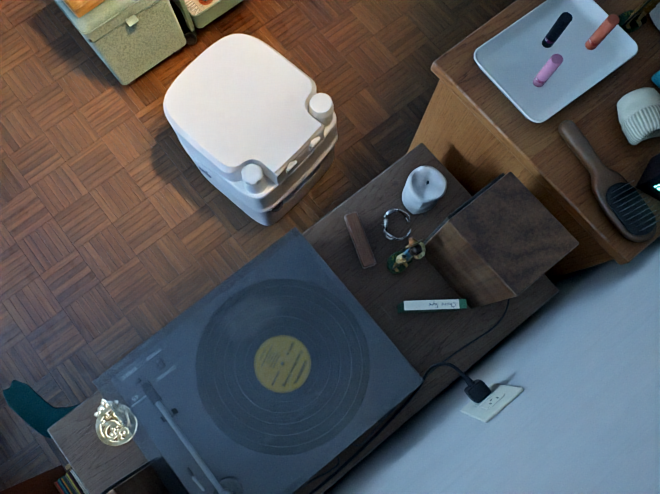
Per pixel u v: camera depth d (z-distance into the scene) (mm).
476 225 695
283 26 1795
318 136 1315
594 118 782
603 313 667
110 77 1756
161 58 1702
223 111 1290
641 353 487
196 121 1285
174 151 1696
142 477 711
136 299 1590
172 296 1592
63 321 1577
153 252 1622
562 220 825
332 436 770
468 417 685
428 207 900
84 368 1546
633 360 486
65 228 1641
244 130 1279
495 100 789
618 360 510
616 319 614
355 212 883
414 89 1740
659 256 712
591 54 801
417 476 625
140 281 1602
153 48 1638
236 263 1613
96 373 1543
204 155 1285
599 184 740
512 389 643
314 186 1667
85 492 1172
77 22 1401
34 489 1186
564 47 804
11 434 1506
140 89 1746
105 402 845
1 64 1770
